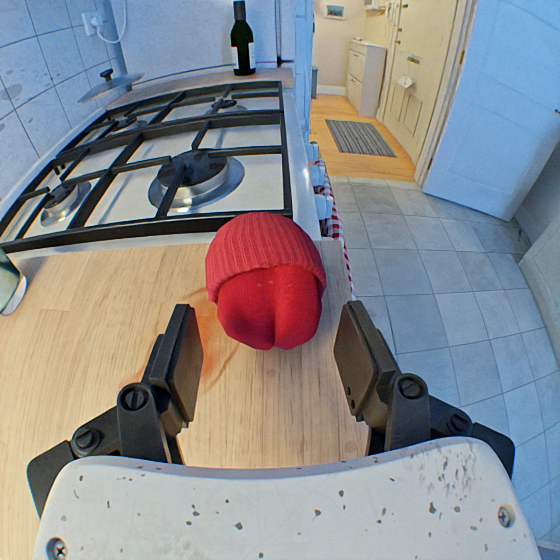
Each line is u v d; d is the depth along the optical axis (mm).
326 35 2340
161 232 234
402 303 1166
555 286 918
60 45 309
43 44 259
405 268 1284
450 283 1218
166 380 68
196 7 463
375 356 76
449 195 1594
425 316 1118
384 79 2113
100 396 132
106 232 230
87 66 438
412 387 68
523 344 961
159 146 410
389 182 1736
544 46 466
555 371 826
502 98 868
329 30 2272
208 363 148
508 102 864
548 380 810
